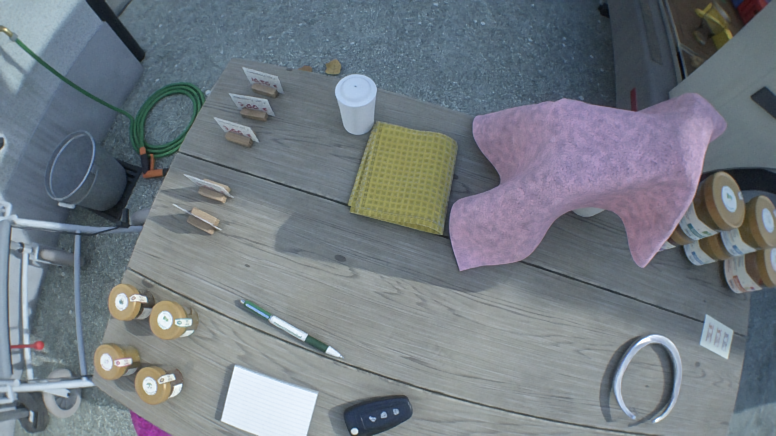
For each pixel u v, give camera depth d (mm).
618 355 369
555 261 404
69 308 1112
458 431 354
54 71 868
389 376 374
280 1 1497
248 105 449
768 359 959
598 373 364
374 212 411
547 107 306
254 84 467
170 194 438
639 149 227
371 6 1469
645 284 392
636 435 337
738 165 673
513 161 373
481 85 1336
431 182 412
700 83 594
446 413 361
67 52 961
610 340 375
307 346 384
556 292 394
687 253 388
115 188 1172
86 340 1079
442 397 366
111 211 1216
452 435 353
